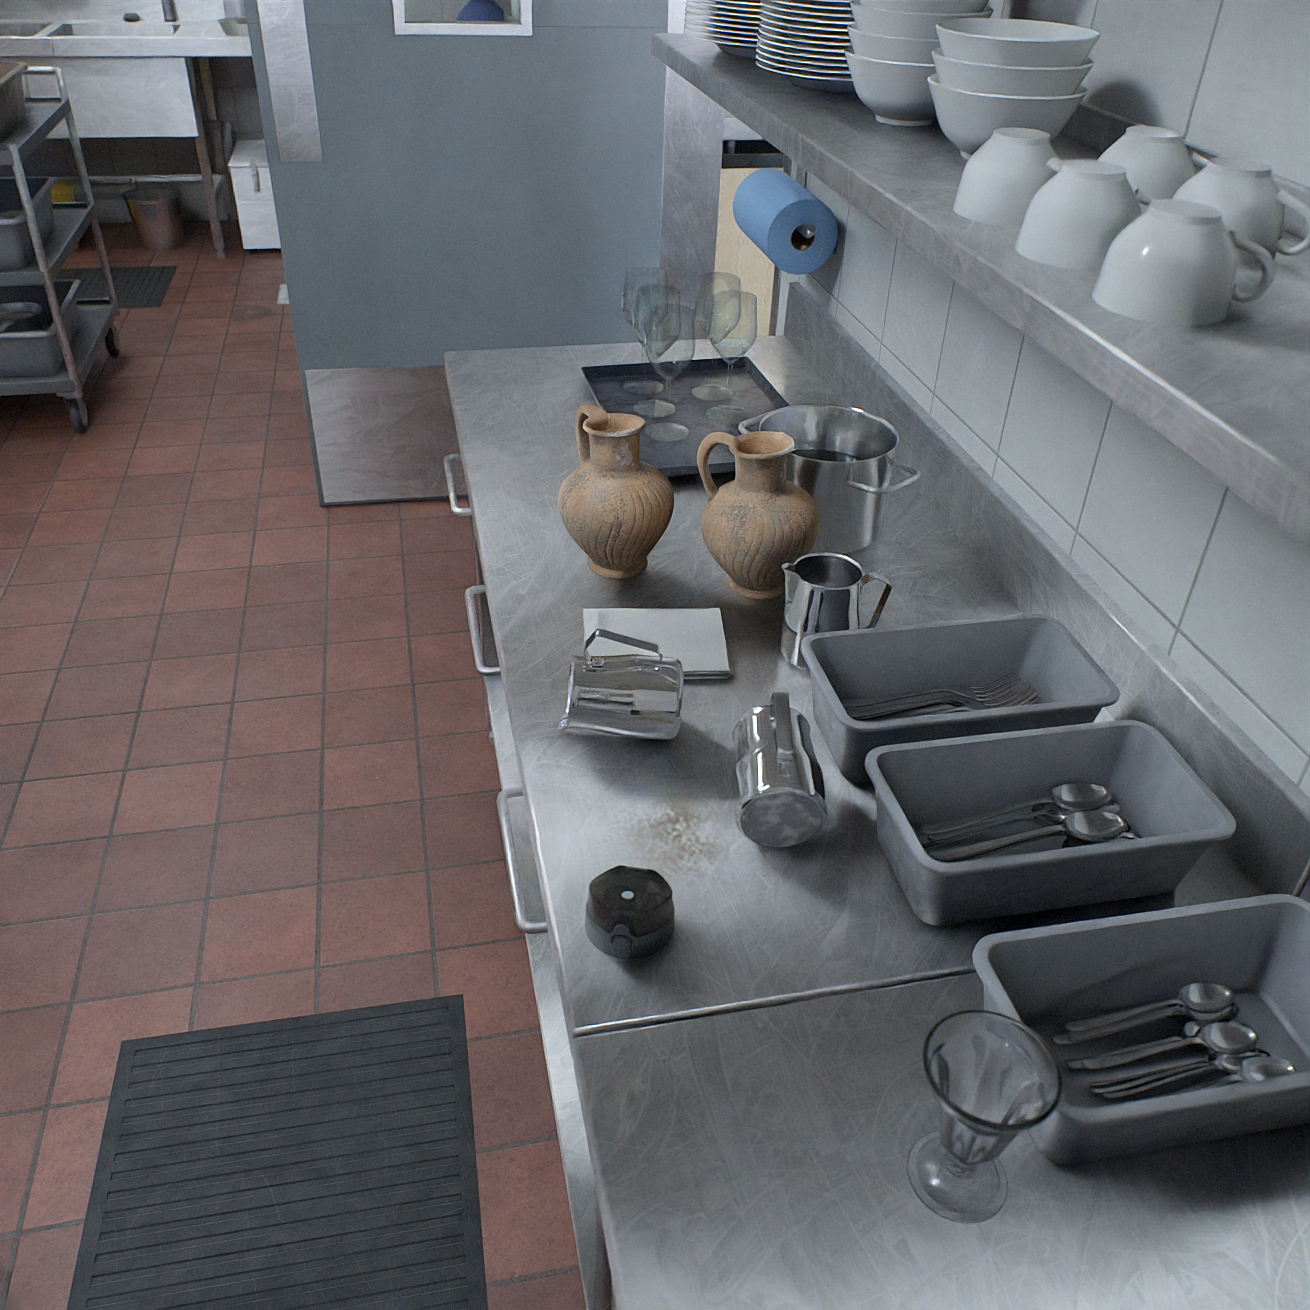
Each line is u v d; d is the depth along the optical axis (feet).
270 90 8.996
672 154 9.956
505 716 7.513
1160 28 3.585
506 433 5.865
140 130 16.076
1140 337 2.404
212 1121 5.814
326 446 10.726
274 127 9.151
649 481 4.563
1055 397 4.361
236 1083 5.991
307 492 11.334
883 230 5.721
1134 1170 2.687
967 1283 2.464
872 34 3.926
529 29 9.067
